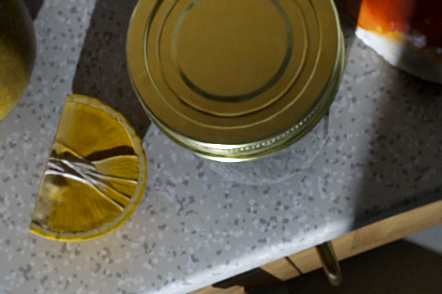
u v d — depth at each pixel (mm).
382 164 325
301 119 230
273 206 328
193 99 238
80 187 312
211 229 330
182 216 333
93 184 314
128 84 351
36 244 341
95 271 334
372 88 333
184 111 238
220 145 232
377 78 333
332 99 245
